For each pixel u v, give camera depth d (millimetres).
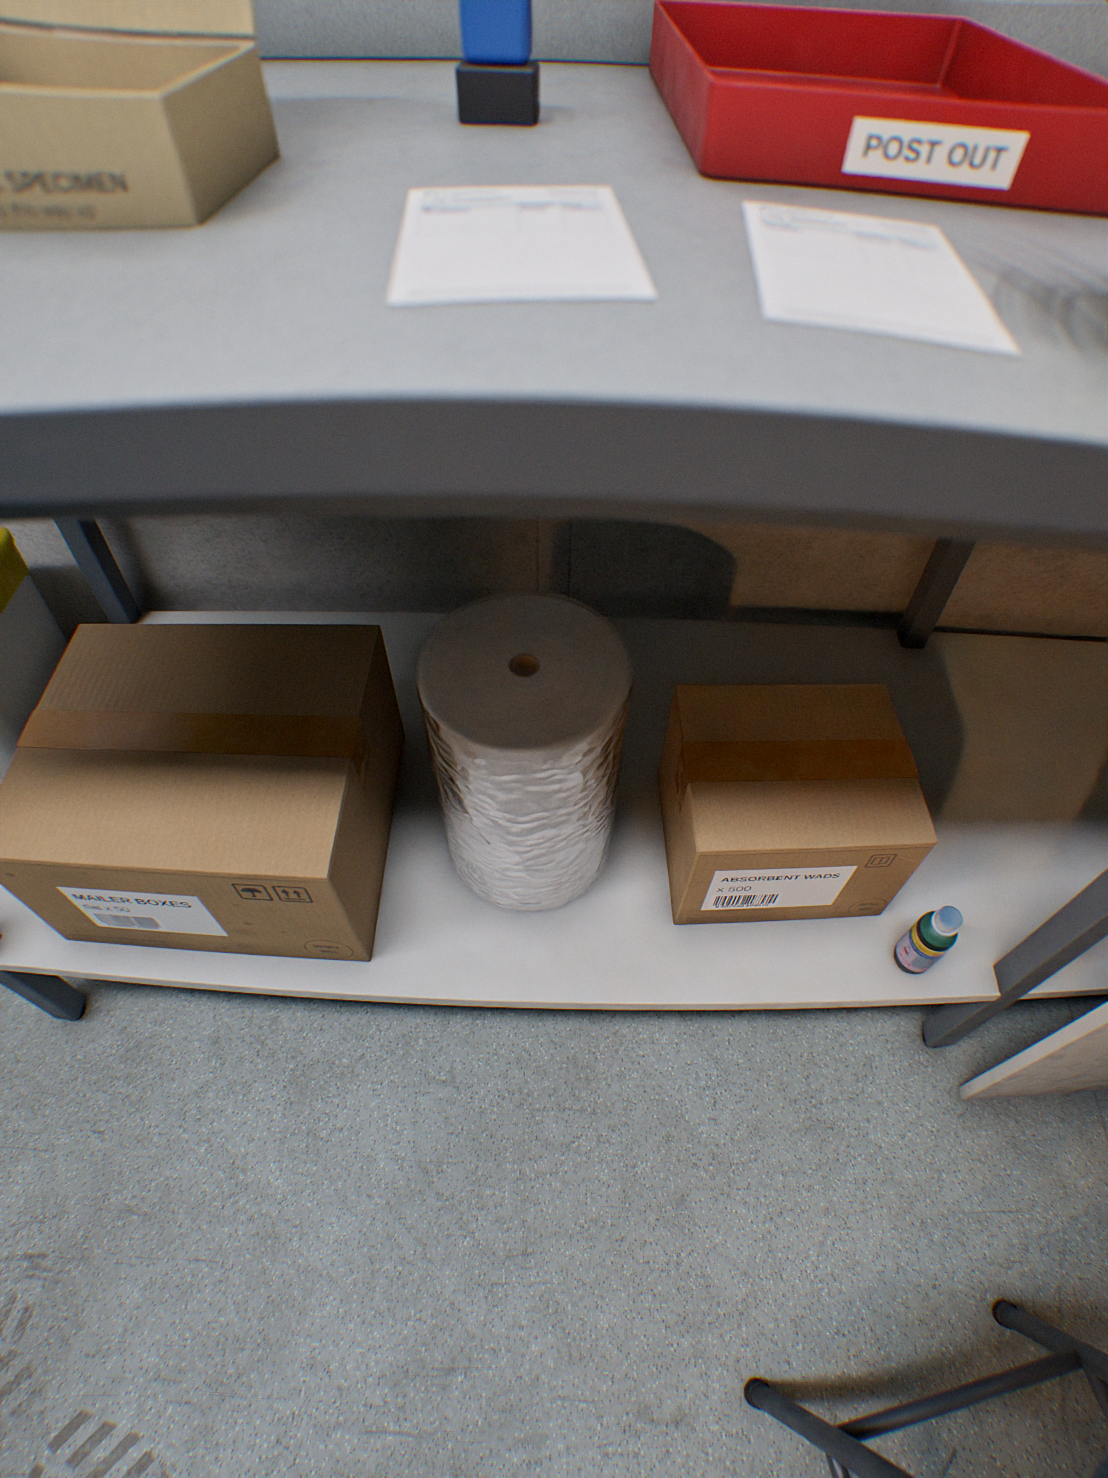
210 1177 870
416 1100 943
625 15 579
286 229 342
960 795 975
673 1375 767
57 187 331
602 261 316
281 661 810
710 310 292
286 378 252
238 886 684
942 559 994
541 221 346
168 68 385
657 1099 954
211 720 760
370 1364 763
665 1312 805
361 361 259
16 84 394
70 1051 948
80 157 321
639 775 980
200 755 736
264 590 1142
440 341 269
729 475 268
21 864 667
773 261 326
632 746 1006
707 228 351
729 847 730
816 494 273
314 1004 1011
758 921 863
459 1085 957
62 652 1074
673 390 251
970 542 967
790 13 558
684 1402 751
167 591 1140
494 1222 860
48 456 257
